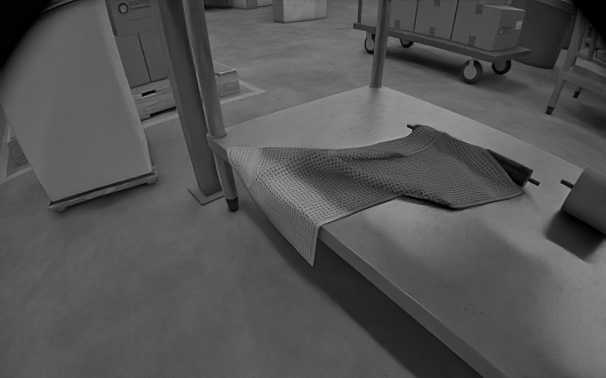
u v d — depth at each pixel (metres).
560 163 0.735
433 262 0.497
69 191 0.979
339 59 2.310
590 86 1.378
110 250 0.871
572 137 1.433
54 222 0.965
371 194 0.624
